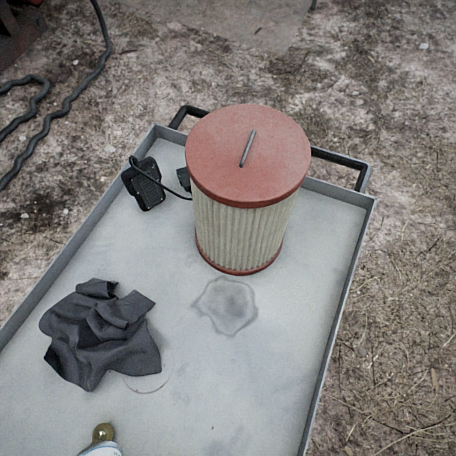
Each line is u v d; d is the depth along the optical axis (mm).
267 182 553
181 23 2490
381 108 2154
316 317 753
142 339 662
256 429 661
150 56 2345
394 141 2040
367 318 1581
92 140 2026
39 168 1932
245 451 646
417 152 2004
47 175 1912
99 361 641
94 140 2027
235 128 603
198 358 713
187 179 882
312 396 686
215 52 2367
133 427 661
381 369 1489
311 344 728
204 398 682
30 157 1963
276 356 716
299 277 793
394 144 2031
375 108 2154
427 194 1880
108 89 2203
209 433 657
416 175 1934
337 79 2265
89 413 671
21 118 2047
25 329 739
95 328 681
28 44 2333
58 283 783
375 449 1368
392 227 1790
